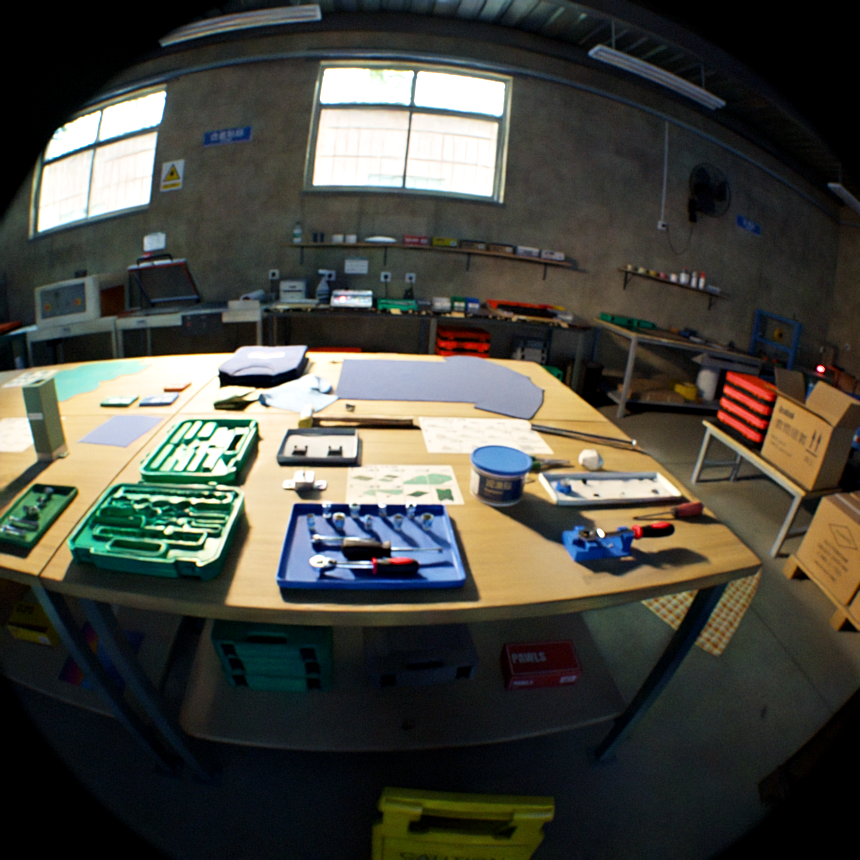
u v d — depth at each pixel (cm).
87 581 47.6
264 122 294.0
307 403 119.9
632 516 79.9
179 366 150.2
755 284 425.5
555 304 410.9
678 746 101.3
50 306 254.9
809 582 171.7
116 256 317.5
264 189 324.2
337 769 95.5
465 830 45.8
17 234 266.4
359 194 341.2
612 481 92.1
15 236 266.4
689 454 322.4
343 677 104.3
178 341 368.9
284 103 288.7
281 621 53.0
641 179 361.2
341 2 223.8
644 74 217.3
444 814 42.9
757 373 389.3
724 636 144.7
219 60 249.7
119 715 66.1
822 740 62.4
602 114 326.6
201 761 79.1
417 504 75.9
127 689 82.6
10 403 105.7
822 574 154.2
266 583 56.0
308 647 91.4
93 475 73.5
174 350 371.7
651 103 320.8
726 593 168.9
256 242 344.7
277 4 208.9
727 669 128.6
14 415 96.5
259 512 71.2
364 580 58.9
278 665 92.8
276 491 77.8
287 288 325.6
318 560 58.5
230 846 64.8
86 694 75.3
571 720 95.1
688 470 293.9
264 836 70.7
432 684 105.4
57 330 269.3
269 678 93.6
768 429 209.7
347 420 107.8
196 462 78.2
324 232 352.1
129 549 54.6
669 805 81.6
